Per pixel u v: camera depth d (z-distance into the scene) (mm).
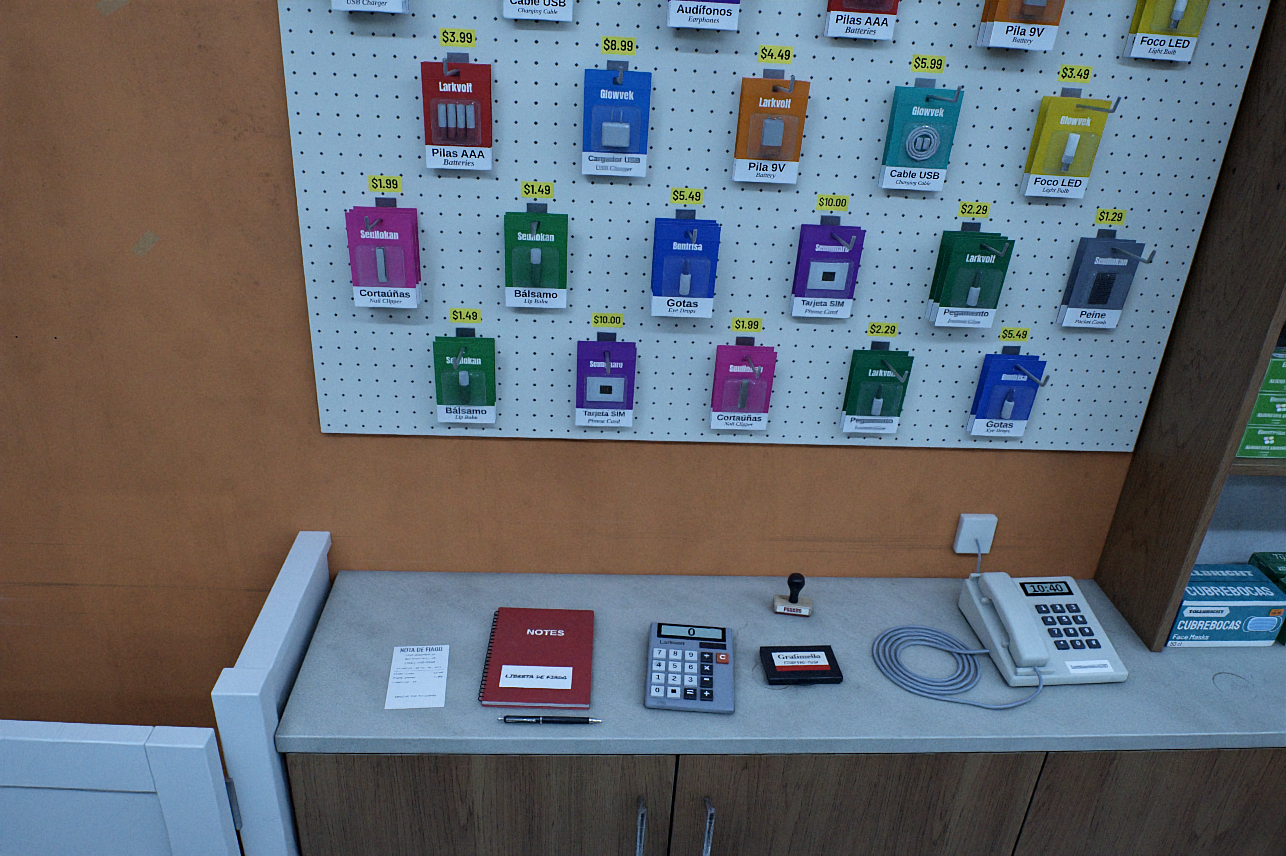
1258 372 1279
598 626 1482
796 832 1380
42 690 1660
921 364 1453
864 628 1514
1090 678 1410
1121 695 1401
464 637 1440
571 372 1427
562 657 1395
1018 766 1346
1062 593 1534
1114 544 1608
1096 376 1479
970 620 1526
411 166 1278
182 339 1384
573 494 1538
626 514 1561
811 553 1616
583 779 1308
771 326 1412
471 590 1546
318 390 1417
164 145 1260
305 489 1507
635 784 1318
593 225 1329
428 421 1450
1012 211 1352
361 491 1514
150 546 1539
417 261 1332
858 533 1603
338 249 1323
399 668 1369
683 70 1243
